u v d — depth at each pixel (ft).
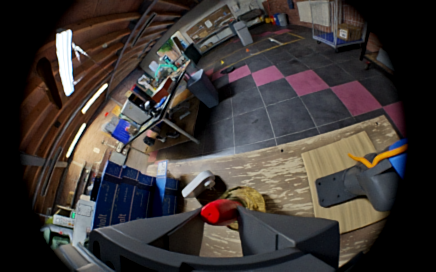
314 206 0.471
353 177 0.288
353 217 0.236
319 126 2.484
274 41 6.373
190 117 6.097
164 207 1.070
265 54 6.081
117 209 0.811
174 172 1.590
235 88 5.988
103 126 4.797
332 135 0.600
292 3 4.070
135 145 13.756
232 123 4.837
